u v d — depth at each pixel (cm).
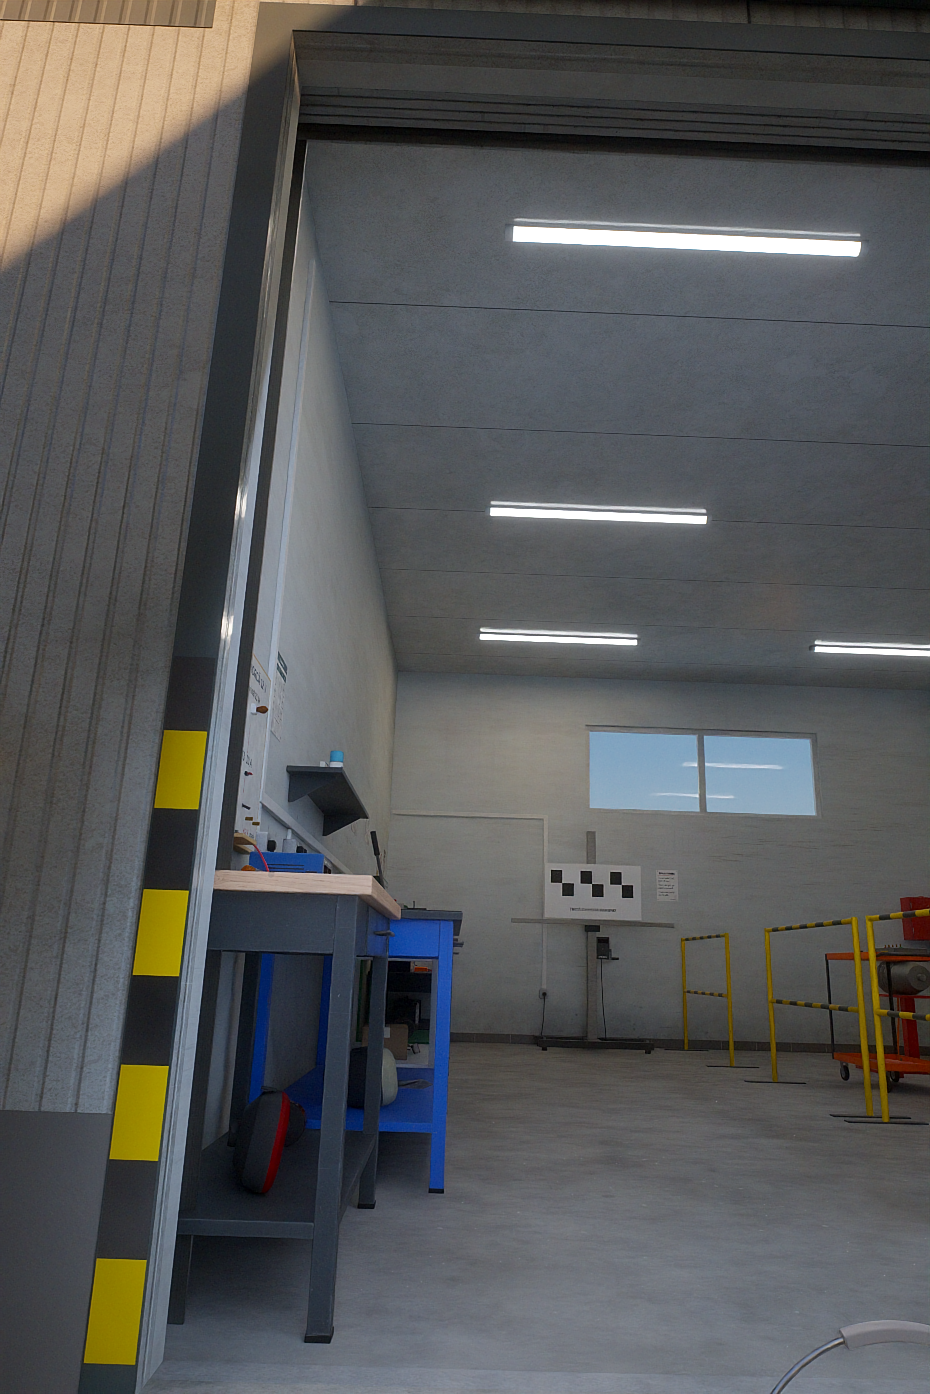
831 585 717.6
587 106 249.1
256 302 205.9
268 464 230.8
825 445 528.8
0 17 228.5
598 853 914.5
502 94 246.0
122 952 166.5
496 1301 196.1
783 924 898.8
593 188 359.7
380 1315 186.1
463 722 949.3
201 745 177.0
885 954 588.8
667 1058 763.4
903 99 241.9
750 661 897.8
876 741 953.2
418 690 958.0
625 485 579.9
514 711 953.8
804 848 920.2
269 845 308.3
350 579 543.1
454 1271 214.6
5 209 212.3
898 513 603.1
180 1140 168.1
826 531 630.9
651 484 577.7
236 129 220.3
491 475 573.4
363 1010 718.4
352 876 192.8
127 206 213.2
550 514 611.9
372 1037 280.1
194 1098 189.3
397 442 540.4
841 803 934.0
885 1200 296.0
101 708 179.3
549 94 244.1
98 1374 147.5
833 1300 202.7
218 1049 273.2
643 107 248.2
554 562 693.3
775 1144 389.1
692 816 926.9
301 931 193.2
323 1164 180.0
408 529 648.3
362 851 668.0
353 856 611.2
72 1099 159.4
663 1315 191.0
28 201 213.1
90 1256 152.4
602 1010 872.7
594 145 261.9
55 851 171.3
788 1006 877.3
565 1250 233.4
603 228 378.5
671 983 881.0
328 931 193.3
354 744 594.0
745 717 957.4
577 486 583.1
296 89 237.1
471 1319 185.6
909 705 965.0
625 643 846.8
